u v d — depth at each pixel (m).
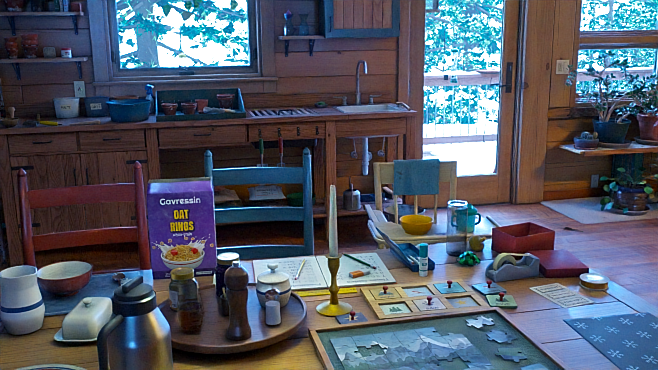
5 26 4.524
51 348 1.573
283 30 4.951
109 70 4.736
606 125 5.403
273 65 4.970
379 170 2.790
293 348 1.559
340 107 4.987
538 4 5.318
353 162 5.298
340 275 1.993
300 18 4.960
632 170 5.502
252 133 4.478
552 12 5.360
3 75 4.586
